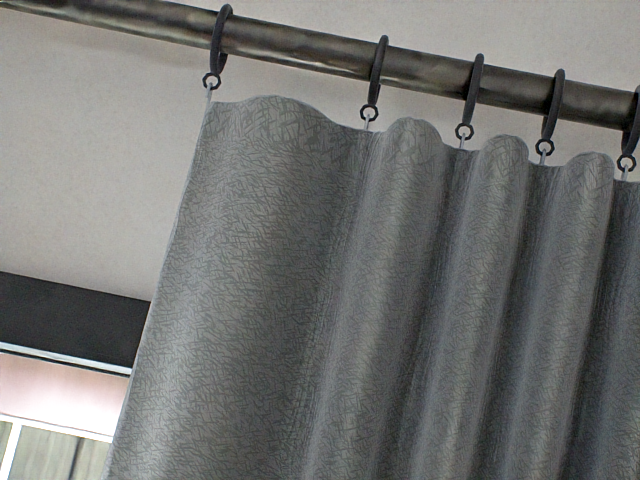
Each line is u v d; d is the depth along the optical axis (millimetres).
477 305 746
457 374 742
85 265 881
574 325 747
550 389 739
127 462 789
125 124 899
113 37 911
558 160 891
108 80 905
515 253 808
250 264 769
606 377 787
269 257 775
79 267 881
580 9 911
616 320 791
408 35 909
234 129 805
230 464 766
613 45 906
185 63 907
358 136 828
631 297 770
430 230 804
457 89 825
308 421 800
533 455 735
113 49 910
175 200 889
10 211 889
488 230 753
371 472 775
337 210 820
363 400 743
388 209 760
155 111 901
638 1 912
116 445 798
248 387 772
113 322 858
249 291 768
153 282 878
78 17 840
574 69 903
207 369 761
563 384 743
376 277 753
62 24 913
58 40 911
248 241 770
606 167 761
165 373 787
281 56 832
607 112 819
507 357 806
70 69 907
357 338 751
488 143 775
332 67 831
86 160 895
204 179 816
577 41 907
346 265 808
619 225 816
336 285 814
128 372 891
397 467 799
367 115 826
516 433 760
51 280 879
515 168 762
